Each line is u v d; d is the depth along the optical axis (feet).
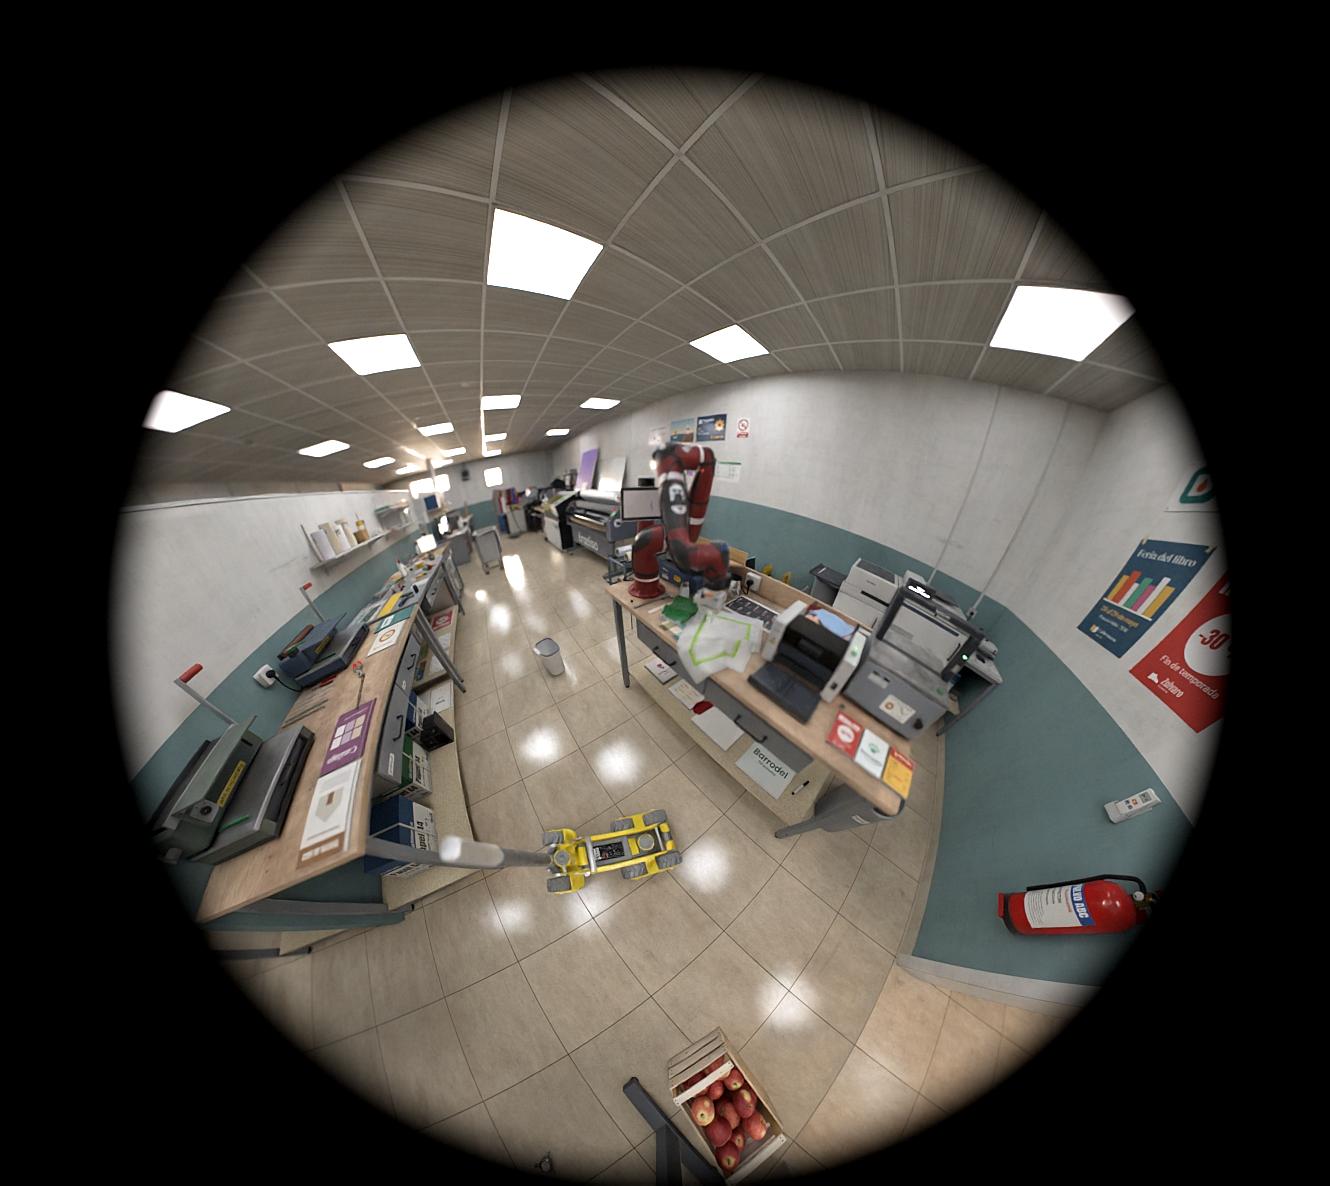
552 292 1.915
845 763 1.673
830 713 2.161
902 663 1.800
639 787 3.930
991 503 2.632
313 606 1.705
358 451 4.957
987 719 2.524
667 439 11.172
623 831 2.916
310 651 1.440
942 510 3.872
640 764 4.332
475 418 8.047
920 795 2.993
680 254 1.347
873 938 1.229
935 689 1.473
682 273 1.779
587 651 7.022
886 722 1.878
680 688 5.236
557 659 5.861
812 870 2.444
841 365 3.765
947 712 4.253
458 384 4.310
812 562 8.327
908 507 4.695
